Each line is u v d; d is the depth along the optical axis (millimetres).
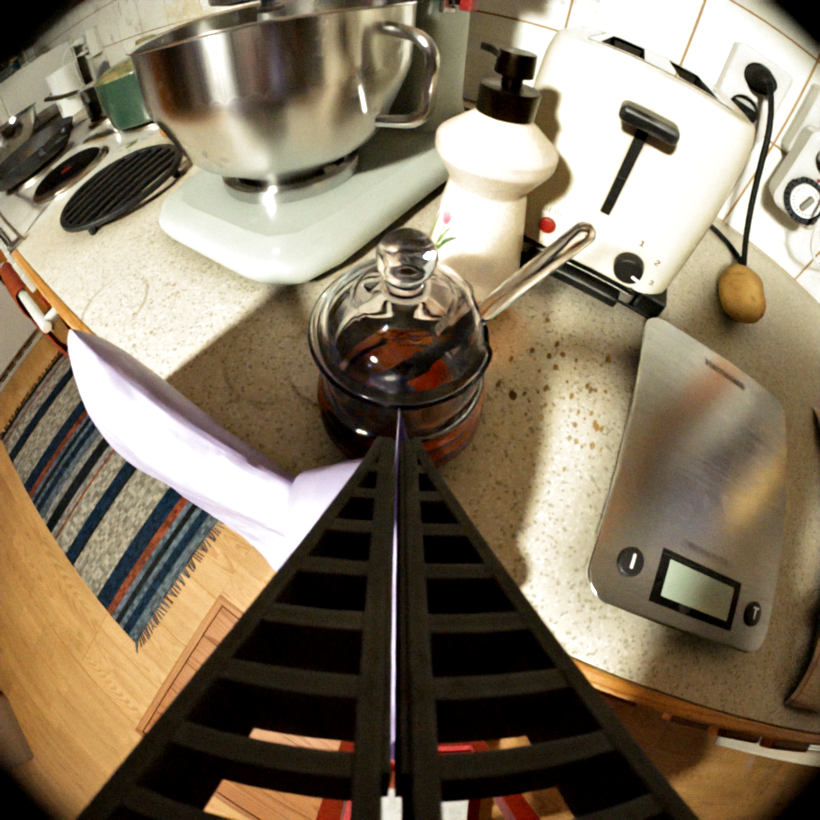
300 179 262
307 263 249
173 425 140
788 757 369
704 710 155
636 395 223
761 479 203
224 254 252
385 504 74
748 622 158
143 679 793
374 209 272
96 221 289
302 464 217
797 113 195
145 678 796
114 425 139
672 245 214
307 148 207
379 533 66
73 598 858
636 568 175
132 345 244
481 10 326
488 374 250
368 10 130
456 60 286
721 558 179
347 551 68
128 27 471
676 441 211
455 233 211
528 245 282
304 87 157
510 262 227
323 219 257
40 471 1018
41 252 296
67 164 403
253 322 257
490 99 142
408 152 308
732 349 284
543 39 331
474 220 199
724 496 197
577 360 259
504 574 58
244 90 147
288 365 244
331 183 269
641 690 166
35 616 791
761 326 307
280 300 267
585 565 200
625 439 210
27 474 1003
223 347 247
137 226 306
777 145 253
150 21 454
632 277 240
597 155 192
